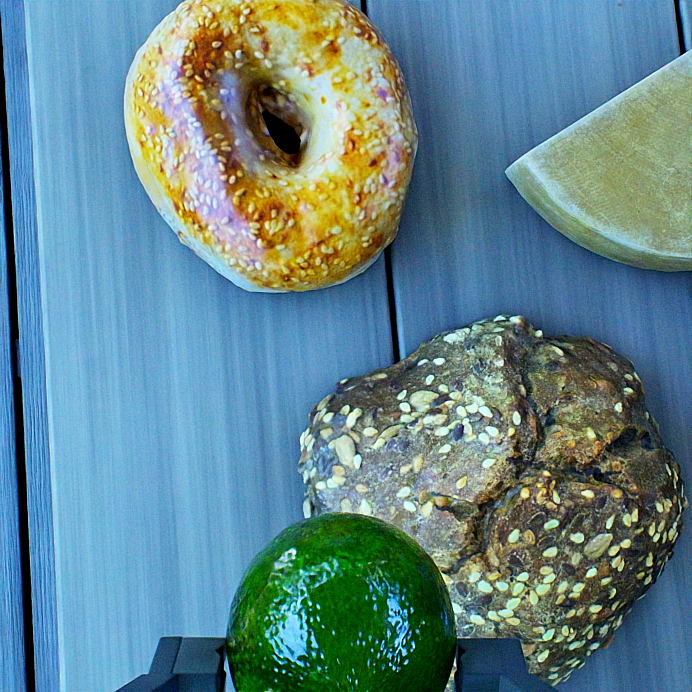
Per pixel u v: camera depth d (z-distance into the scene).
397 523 0.317
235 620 0.242
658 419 0.365
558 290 0.367
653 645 0.355
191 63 0.326
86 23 0.358
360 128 0.331
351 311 0.357
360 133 0.331
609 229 0.344
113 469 0.340
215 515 0.342
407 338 0.358
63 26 0.357
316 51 0.331
